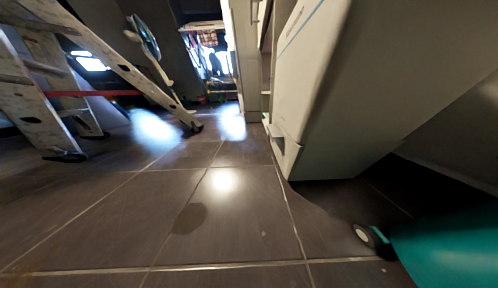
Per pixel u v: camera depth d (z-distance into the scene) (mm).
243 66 690
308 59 140
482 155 215
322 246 201
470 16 86
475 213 118
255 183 346
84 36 379
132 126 1086
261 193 311
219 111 1784
